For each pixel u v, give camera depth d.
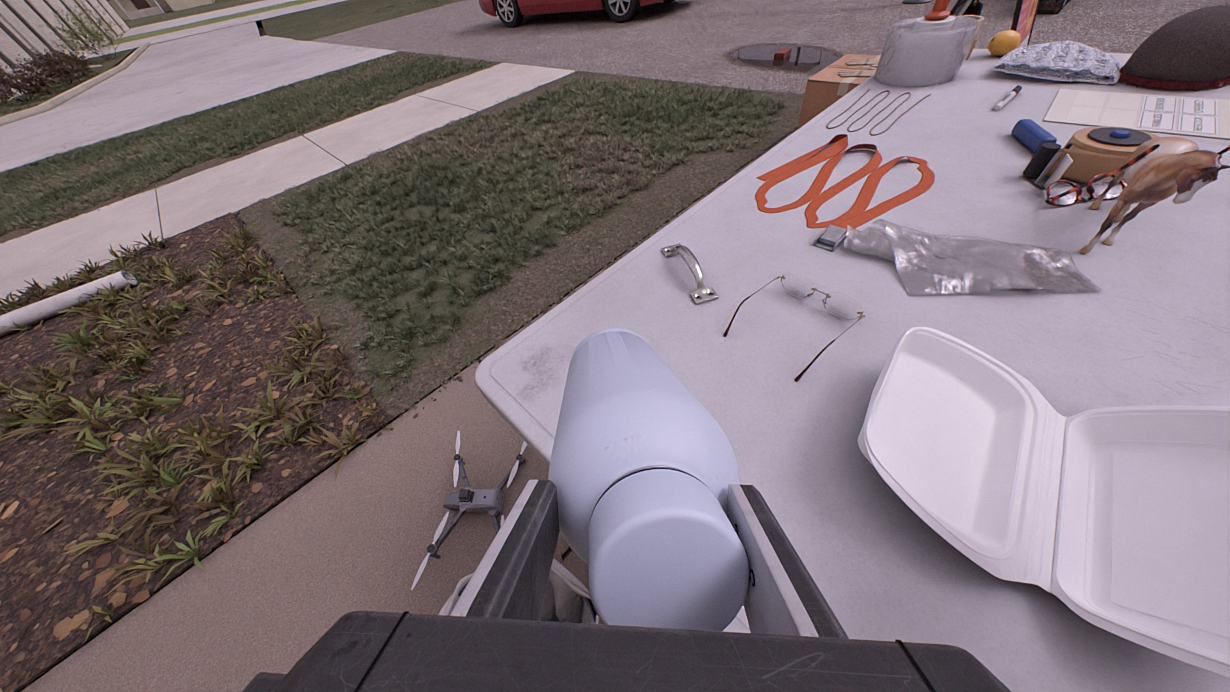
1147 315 0.484
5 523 1.371
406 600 1.037
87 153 5.172
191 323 2.080
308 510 1.255
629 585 0.091
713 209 0.791
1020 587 0.325
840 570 0.350
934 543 0.354
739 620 0.337
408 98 4.916
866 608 0.330
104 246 3.000
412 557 1.110
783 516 0.387
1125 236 0.580
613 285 0.670
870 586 0.339
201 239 2.815
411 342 1.732
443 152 3.308
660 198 2.298
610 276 0.691
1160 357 0.444
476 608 0.071
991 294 0.541
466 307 1.851
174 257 2.672
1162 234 0.572
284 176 3.530
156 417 1.630
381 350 1.727
